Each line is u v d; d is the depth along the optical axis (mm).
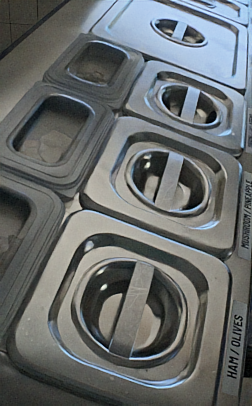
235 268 456
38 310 358
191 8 970
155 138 577
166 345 374
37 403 310
